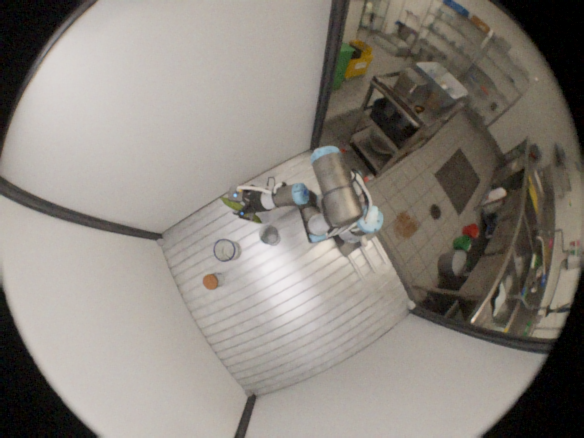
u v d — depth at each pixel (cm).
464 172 165.3
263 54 30.2
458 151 174.0
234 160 62.2
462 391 12.6
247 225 76.7
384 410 24.2
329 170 37.0
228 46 24.6
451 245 145.5
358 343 63.4
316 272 71.5
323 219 42.7
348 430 22.1
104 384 10.4
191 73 25.9
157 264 64.6
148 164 39.1
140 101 23.7
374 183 162.5
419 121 77.3
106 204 37.5
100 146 23.8
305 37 29.4
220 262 73.9
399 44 228.7
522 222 64.0
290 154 80.6
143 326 37.9
